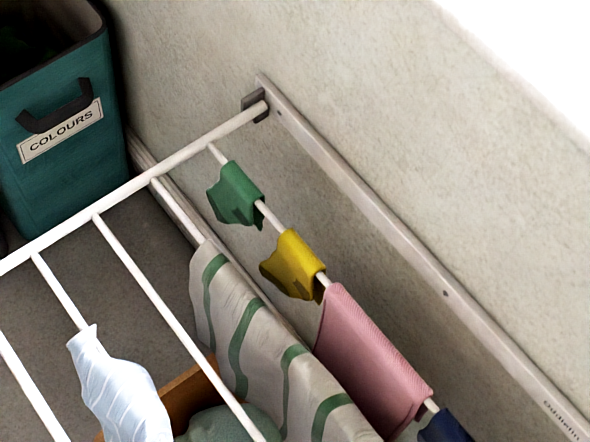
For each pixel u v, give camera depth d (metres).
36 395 1.030
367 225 1.200
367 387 1.099
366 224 1.201
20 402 1.777
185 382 1.573
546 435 1.082
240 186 1.155
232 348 1.121
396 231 1.108
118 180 1.972
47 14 1.909
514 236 0.922
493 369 1.109
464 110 0.883
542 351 0.991
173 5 1.376
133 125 1.907
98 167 1.888
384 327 1.328
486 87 0.836
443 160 0.961
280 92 1.210
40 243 1.124
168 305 1.869
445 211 1.012
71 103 1.631
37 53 1.863
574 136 0.718
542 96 0.728
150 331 1.842
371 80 1.001
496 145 0.869
